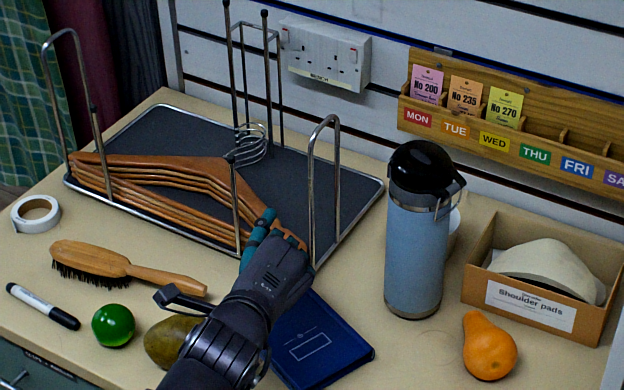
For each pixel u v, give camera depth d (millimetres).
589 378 1203
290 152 1559
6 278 1354
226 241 1380
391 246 1215
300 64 1488
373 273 1354
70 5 1640
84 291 1333
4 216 1460
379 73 1464
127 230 1432
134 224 1442
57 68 1636
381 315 1291
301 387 1168
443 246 1210
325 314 1263
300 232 1405
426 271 1218
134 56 1832
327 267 1365
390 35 1430
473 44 1344
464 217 1447
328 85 1534
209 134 1600
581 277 1260
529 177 1427
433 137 1427
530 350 1240
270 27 1528
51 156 1820
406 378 1206
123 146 1576
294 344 1222
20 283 1346
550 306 1233
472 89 1371
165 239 1415
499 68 1348
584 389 1190
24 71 1697
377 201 1478
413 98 1412
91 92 1747
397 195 1154
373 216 1451
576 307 1213
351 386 1197
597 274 1325
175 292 1038
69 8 1645
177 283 1284
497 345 1167
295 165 1531
